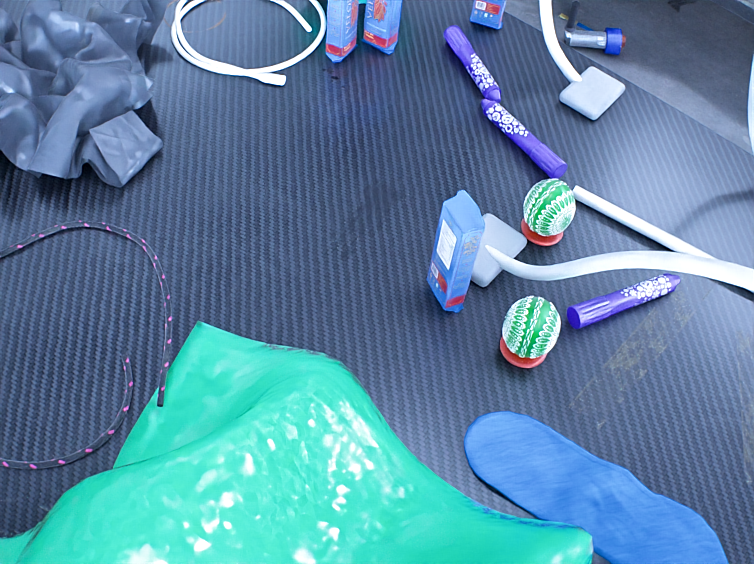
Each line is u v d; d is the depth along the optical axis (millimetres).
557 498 646
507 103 910
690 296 776
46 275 733
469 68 921
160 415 663
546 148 847
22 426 647
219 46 929
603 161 870
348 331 725
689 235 821
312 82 904
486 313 747
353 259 770
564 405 699
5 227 760
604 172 861
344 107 885
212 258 758
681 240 801
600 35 2567
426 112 891
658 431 691
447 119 887
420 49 951
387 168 839
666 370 726
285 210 797
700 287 784
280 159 835
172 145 835
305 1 989
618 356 731
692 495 658
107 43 852
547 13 893
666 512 646
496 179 842
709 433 693
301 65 919
